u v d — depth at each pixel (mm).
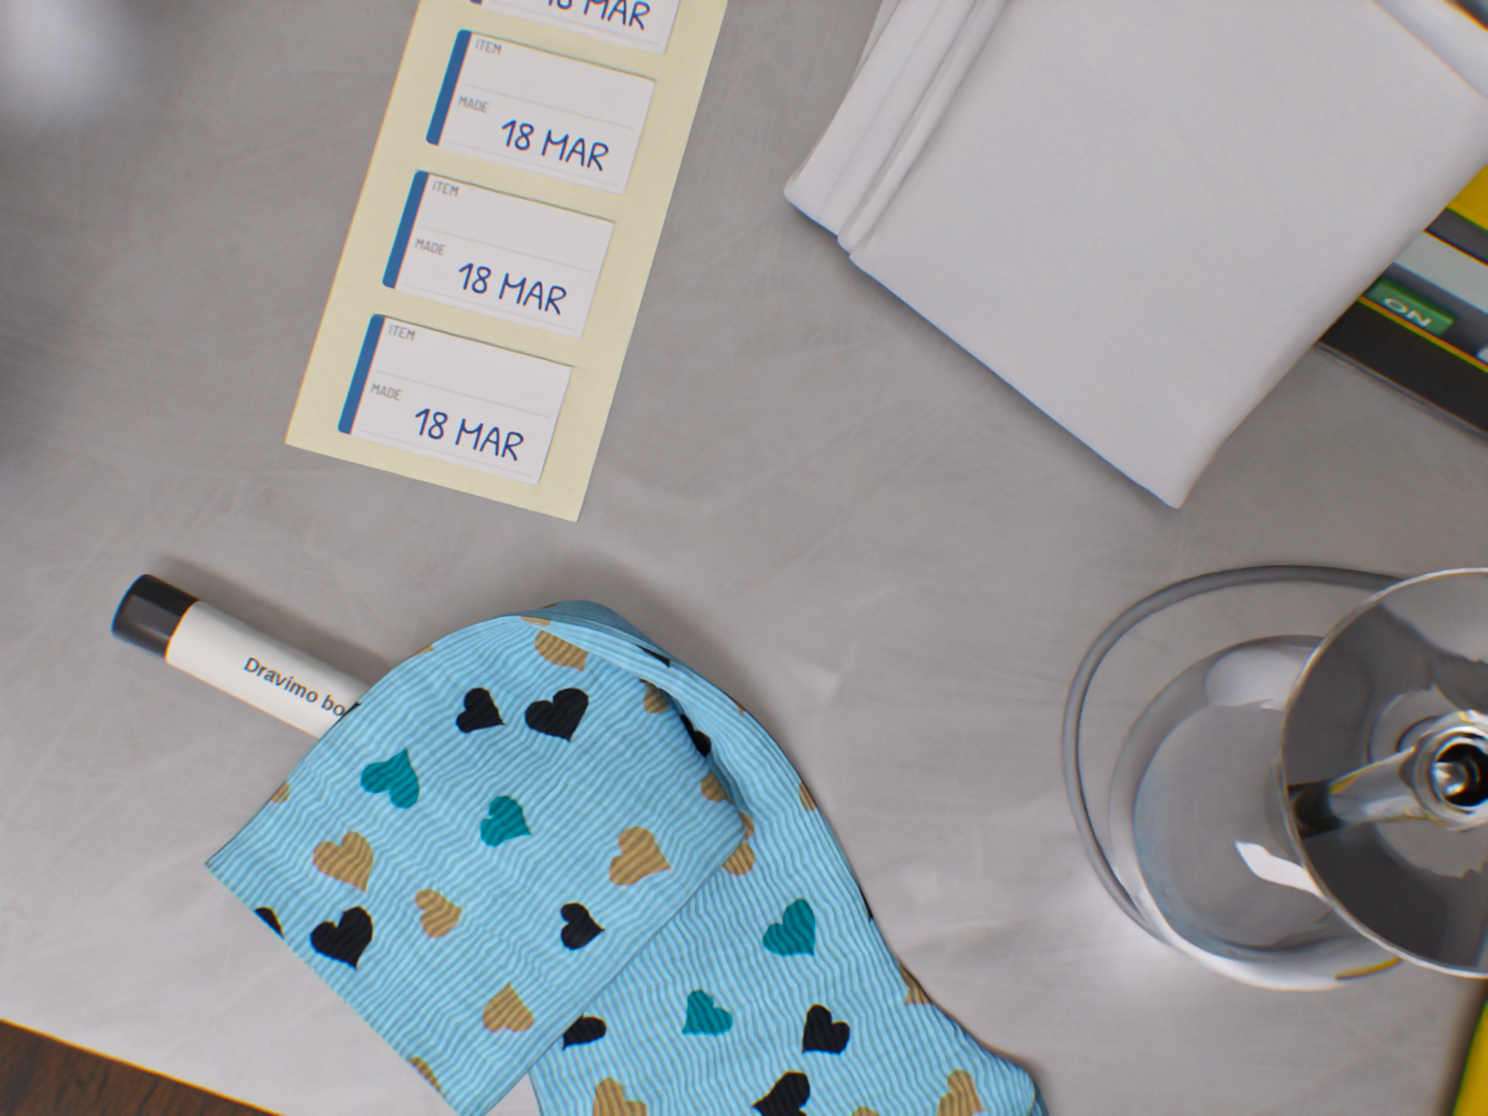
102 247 684
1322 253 528
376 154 687
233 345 680
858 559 670
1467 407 669
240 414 677
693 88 689
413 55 691
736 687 666
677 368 678
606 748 642
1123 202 569
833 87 689
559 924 639
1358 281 537
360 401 676
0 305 682
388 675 643
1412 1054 650
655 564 671
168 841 661
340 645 668
